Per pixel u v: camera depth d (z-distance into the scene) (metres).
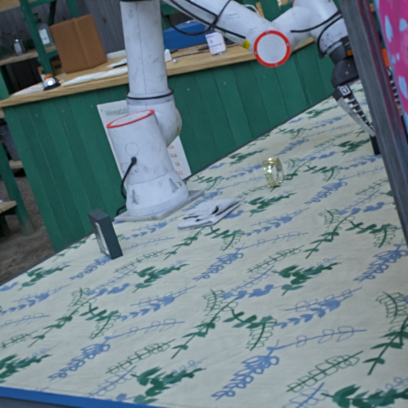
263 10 3.601
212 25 2.188
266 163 2.268
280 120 3.772
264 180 2.369
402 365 1.287
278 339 1.482
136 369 1.538
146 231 2.263
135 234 2.267
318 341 1.433
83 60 4.944
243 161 2.616
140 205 2.355
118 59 4.955
